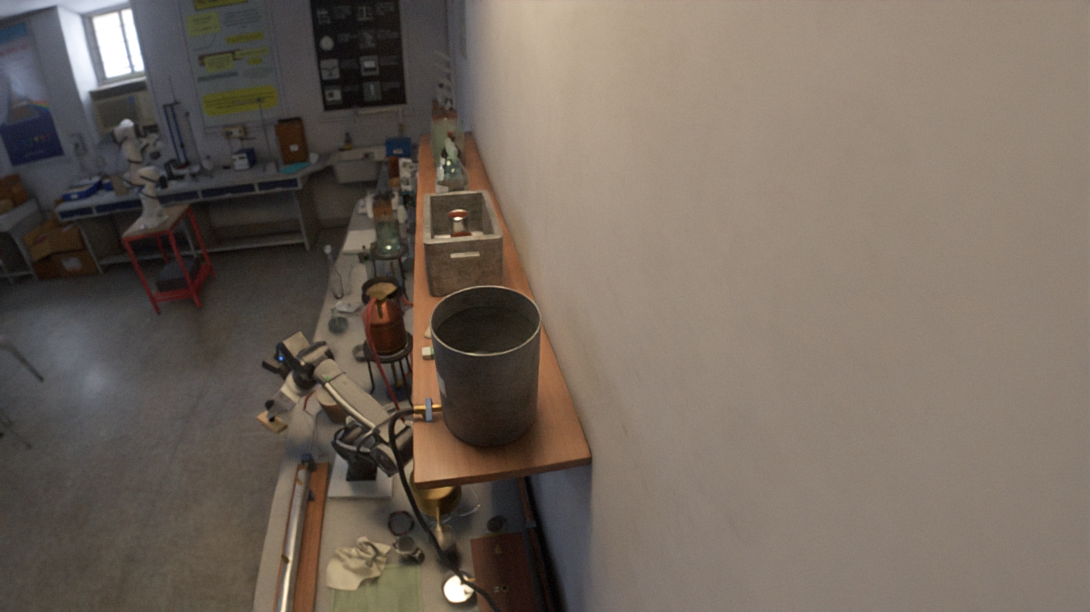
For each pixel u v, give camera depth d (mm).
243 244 3510
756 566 206
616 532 441
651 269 327
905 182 120
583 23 407
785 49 166
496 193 1193
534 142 678
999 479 87
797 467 180
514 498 1011
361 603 774
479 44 1286
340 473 1037
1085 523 60
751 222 208
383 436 763
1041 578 68
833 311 159
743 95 200
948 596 96
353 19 3139
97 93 2963
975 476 95
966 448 99
